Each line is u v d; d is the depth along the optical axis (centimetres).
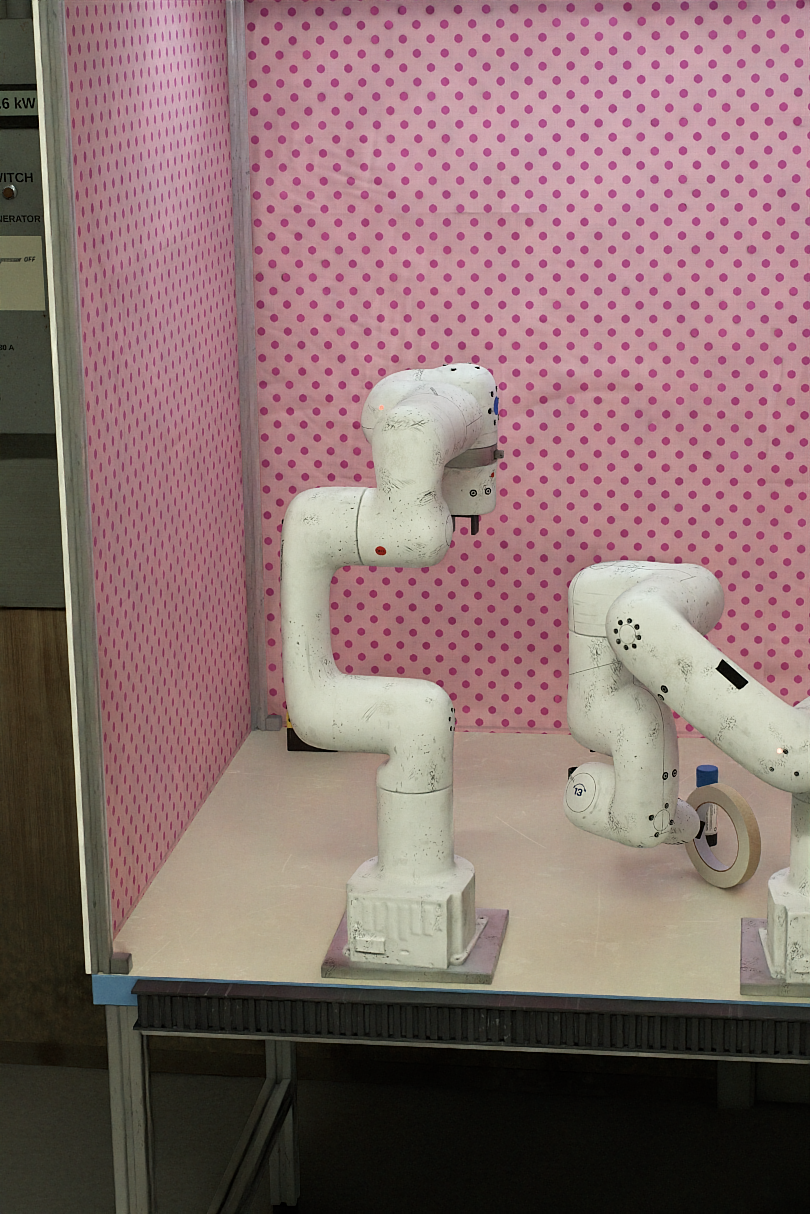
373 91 313.1
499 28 308.9
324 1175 363.3
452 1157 368.1
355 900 252.9
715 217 311.2
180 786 294.3
